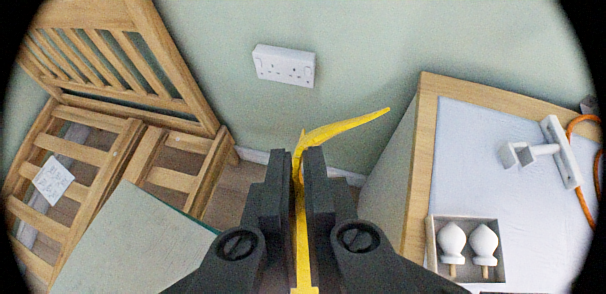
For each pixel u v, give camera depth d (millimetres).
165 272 363
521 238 374
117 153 961
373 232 59
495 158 432
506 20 400
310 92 735
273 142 1096
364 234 59
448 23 444
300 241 122
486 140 447
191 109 879
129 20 571
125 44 666
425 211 401
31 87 1048
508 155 410
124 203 408
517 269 355
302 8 503
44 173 1005
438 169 427
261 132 1042
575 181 378
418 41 498
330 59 606
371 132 833
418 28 472
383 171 759
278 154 89
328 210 61
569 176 396
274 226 62
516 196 402
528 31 400
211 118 948
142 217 398
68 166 1346
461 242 340
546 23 372
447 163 431
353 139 901
